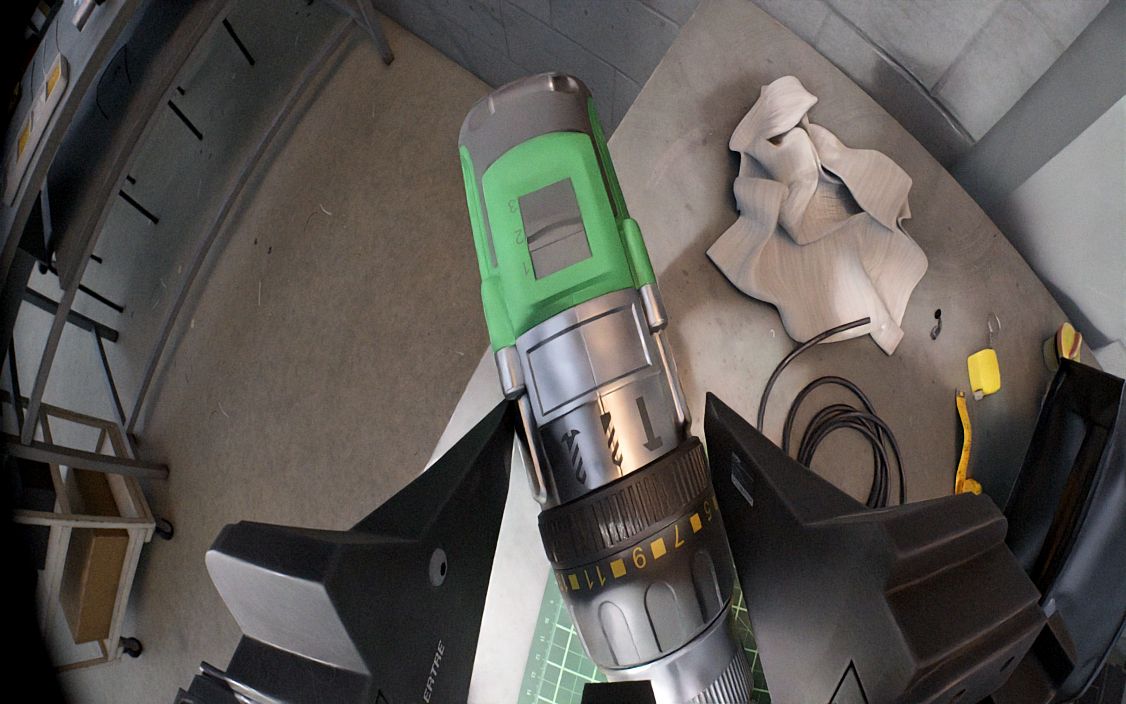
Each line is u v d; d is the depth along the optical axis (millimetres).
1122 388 195
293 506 963
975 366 368
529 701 264
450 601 74
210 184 1156
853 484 337
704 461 120
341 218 1199
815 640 66
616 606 98
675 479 107
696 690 96
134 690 608
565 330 107
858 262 364
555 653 277
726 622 109
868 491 337
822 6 567
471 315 1181
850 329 358
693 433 333
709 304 362
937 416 362
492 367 327
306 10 1407
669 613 97
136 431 872
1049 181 360
